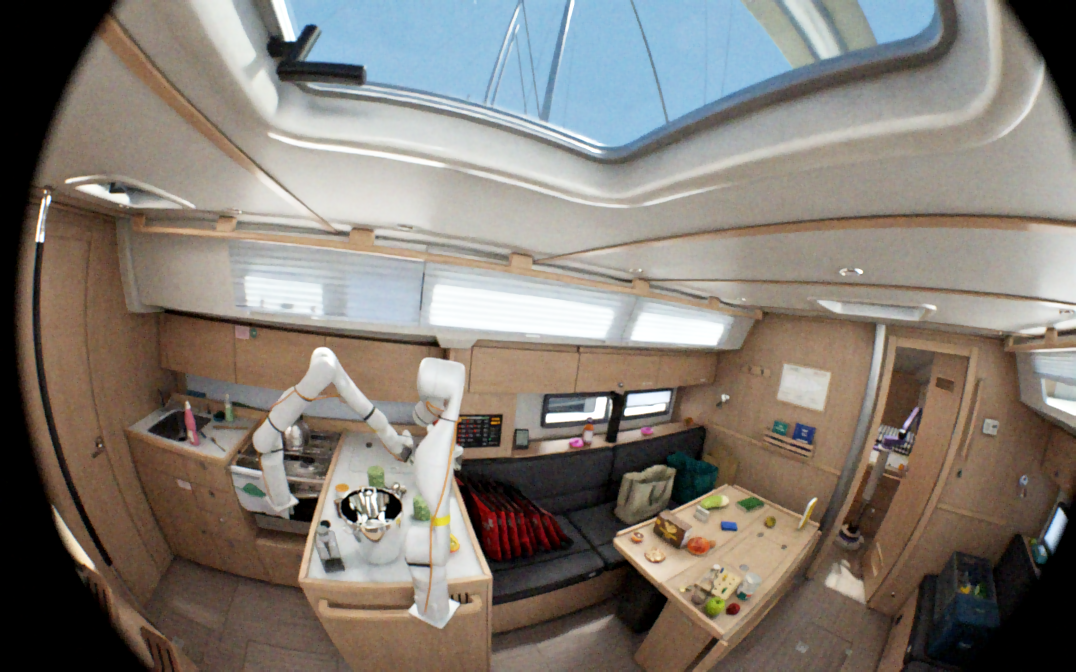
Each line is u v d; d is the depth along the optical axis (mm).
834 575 1140
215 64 77
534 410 2155
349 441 1356
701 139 283
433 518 528
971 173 78
